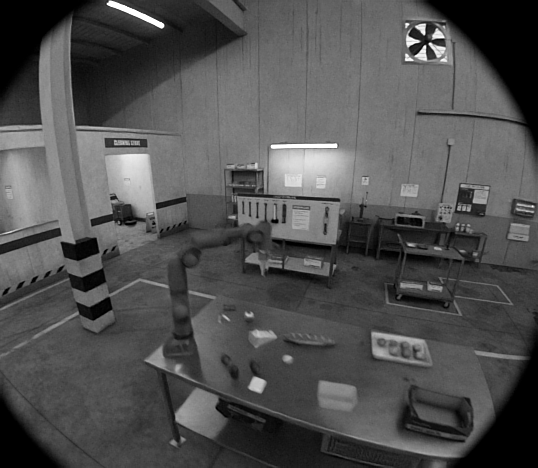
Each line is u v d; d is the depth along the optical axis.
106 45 6.554
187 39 6.232
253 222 4.348
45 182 4.654
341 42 4.970
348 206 5.970
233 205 7.137
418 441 1.028
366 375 1.438
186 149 7.245
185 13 5.445
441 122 4.715
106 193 5.287
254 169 6.128
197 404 1.913
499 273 4.597
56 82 2.361
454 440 0.987
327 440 1.483
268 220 4.226
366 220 5.618
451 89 4.450
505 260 4.904
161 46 6.571
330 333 1.815
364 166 5.575
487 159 4.552
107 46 6.595
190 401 1.938
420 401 1.222
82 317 3.157
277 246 1.635
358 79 5.083
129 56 7.062
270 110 6.009
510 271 4.657
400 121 5.020
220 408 1.854
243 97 6.162
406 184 5.336
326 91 5.405
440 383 1.333
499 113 4.189
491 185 4.654
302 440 1.632
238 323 1.938
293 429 1.714
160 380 1.634
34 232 4.040
